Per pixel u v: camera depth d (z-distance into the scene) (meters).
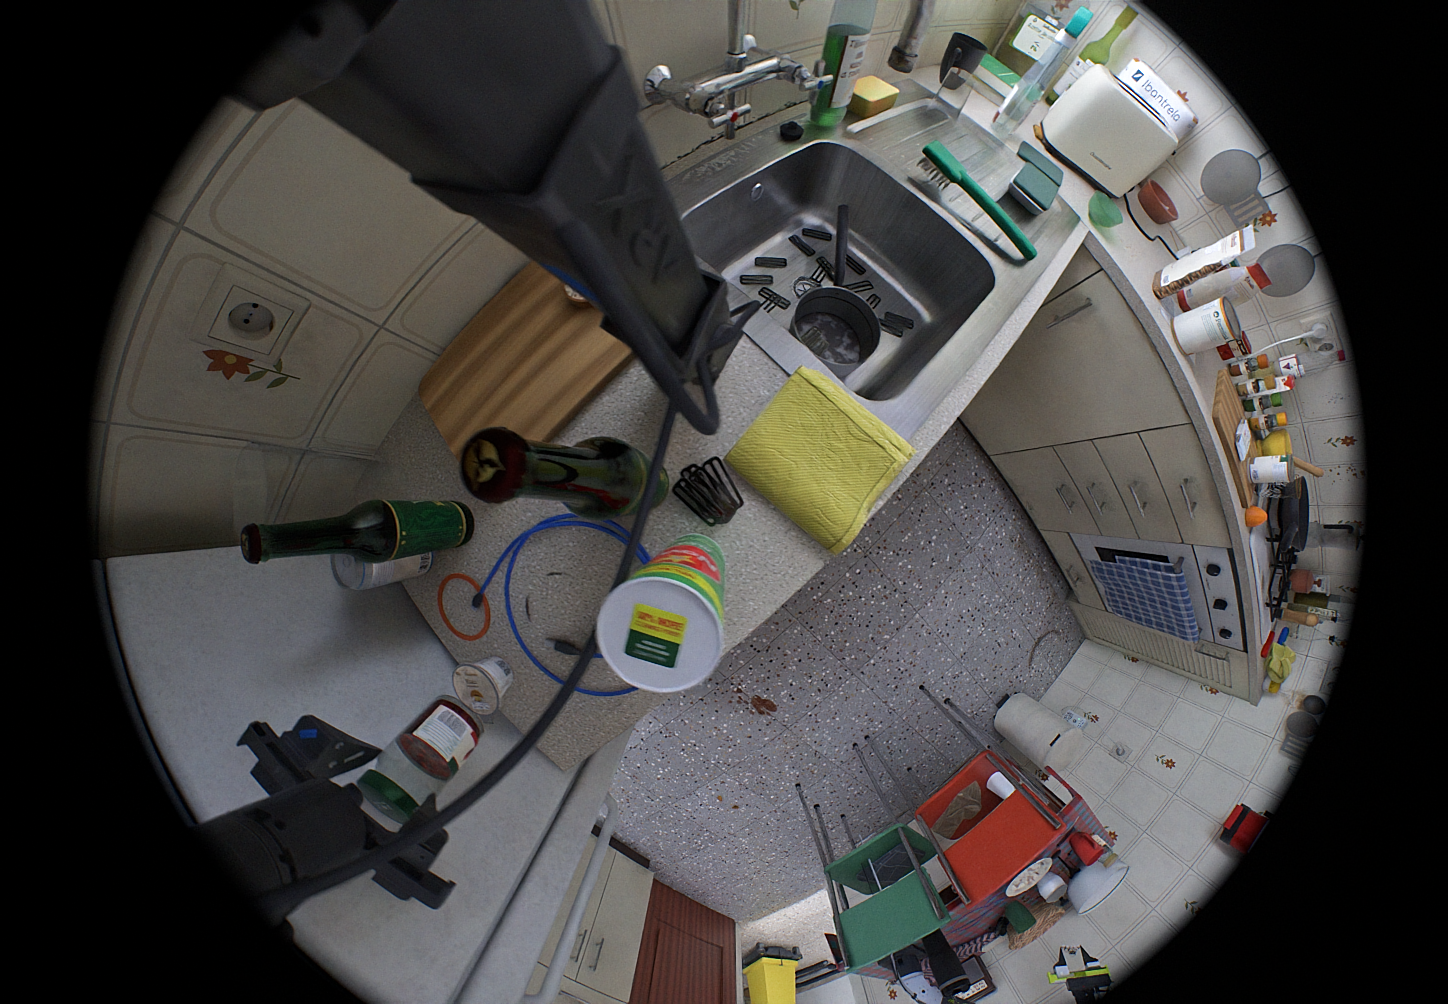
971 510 1.216
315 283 0.147
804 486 0.300
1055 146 0.325
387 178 0.138
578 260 0.062
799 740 1.182
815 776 1.173
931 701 1.183
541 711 0.316
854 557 1.213
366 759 0.127
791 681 1.195
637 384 0.330
